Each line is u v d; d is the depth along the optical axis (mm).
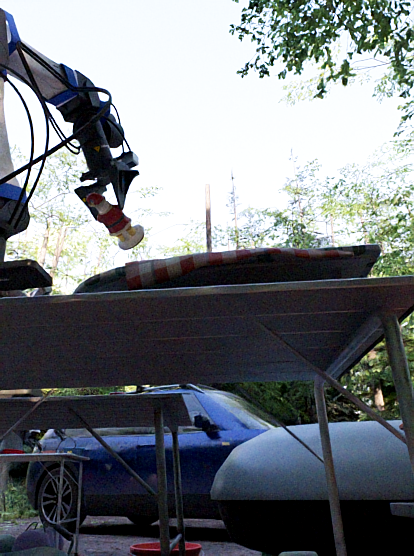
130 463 5053
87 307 701
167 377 1138
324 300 683
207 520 7459
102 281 796
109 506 5075
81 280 20725
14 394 1450
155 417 1295
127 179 959
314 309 717
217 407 4872
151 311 719
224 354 950
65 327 785
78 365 1022
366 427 1367
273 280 784
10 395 1450
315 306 706
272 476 1315
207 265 743
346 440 1320
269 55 7452
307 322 773
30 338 839
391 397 18332
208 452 4534
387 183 14906
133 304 691
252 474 1354
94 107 935
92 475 5318
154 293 669
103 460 5293
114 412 1507
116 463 5168
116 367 1041
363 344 893
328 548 1235
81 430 5771
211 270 746
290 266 735
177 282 788
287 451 1353
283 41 6035
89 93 924
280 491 1281
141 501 4831
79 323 767
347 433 1352
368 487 1215
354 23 5984
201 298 672
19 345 881
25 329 792
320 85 6635
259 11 5615
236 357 972
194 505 4469
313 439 1353
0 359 969
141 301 680
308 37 5993
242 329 803
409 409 601
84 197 938
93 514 5240
